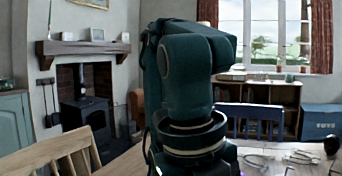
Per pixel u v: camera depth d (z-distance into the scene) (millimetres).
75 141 581
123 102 2533
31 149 419
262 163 669
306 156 671
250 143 845
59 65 1864
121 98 2493
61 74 1892
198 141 157
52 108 1475
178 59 157
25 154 400
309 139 2317
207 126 218
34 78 1304
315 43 2570
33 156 422
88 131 640
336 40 2525
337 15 2494
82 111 1739
